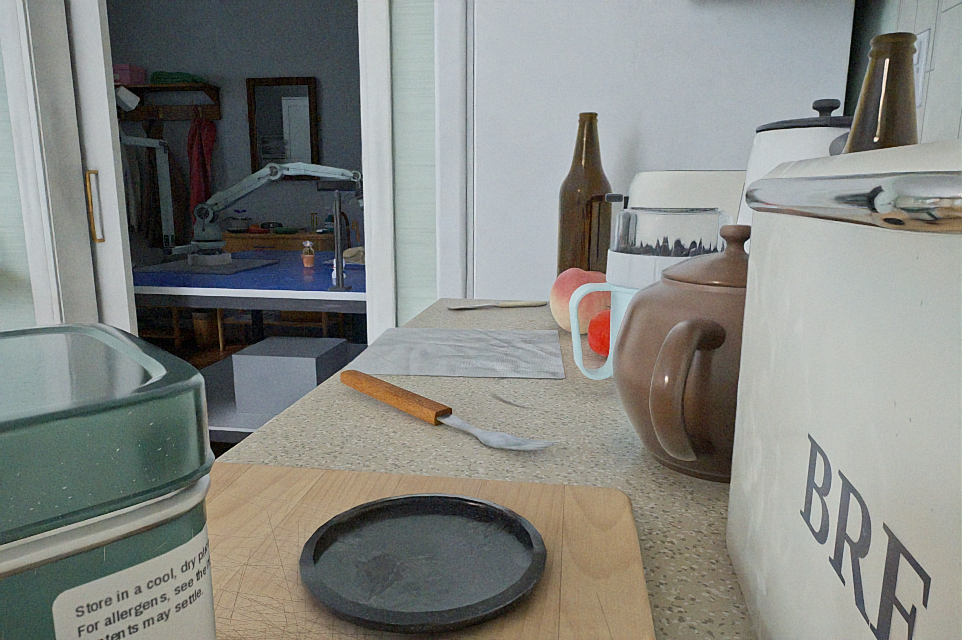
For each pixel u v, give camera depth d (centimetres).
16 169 184.8
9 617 10.2
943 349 12.7
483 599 24.4
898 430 14.4
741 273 38.0
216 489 33.6
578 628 23.1
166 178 259.8
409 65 161.3
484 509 31.0
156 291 233.1
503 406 53.3
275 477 35.0
